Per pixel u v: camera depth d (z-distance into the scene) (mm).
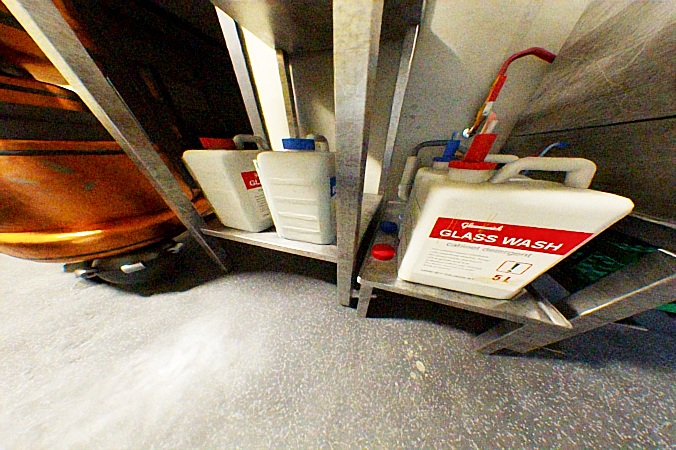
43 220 342
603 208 150
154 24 2139
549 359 319
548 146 312
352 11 112
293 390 273
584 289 220
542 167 185
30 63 305
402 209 655
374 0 107
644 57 224
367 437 229
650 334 367
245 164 310
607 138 244
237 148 344
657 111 200
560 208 159
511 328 261
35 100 321
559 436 233
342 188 201
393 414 250
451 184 193
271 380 284
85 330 355
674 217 170
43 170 311
